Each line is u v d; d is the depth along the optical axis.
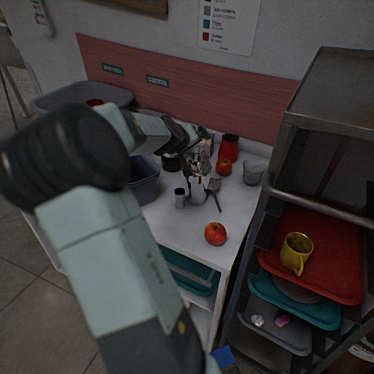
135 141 0.390
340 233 0.953
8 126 2.911
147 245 0.286
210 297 1.079
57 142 0.231
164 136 0.506
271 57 0.924
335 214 0.489
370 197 0.900
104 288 0.255
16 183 0.249
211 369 0.282
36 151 0.238
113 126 0.336
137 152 0.460
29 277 1.652
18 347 1.390
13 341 1.409
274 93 0.982
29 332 1.436
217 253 0.771
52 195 0.253
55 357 1.357
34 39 1.371
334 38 0.824
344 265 0.857
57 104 1.203
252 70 0.975
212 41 0.977
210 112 1.148
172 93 1.179
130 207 0.288
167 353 0.252
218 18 0.926
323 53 0.799
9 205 2.078
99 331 0.263
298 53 0.883
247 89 1.017
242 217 0.880
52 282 1.630
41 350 1.379
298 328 1.109
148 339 0.250
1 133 2.804
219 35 0.955
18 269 1.690
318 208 0.498
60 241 0.259
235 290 0.925
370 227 0.474
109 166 0.266
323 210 0.495
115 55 1.199
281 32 0.871
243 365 1.350
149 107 1.285
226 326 1.131
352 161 1.013
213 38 0.970
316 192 1.082
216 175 1.042
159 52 1.099
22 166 0.245
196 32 0.987
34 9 1.237
